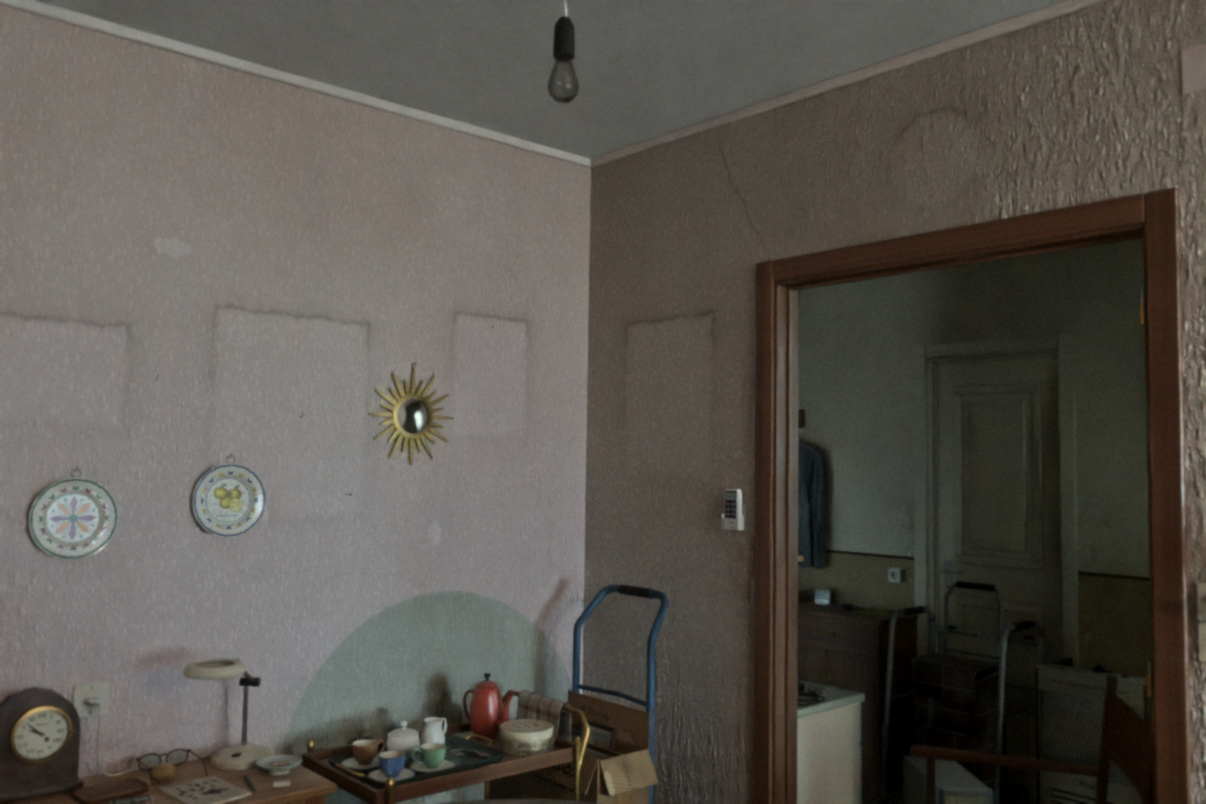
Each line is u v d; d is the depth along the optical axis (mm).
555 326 3497
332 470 2920
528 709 2957
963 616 4760
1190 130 2146
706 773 3068
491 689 2900
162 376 2613
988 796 3352
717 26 2518
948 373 4885
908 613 4575
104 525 2489
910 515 4931
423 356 3138
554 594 3450
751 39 2591
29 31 2436
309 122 2913
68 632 2444
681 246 3269
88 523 2476
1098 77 2297
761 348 2978
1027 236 2388
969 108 2532
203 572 2664
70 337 2471
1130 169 2233
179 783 2382
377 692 2990
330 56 2742
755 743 2916
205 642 2661
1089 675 3883
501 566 3307
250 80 2800
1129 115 2241
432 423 3133
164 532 2602
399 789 2395
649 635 2973
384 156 3073
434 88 2963
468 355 3251
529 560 3384
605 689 3135
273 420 2808
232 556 2717
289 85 2876
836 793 3197
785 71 2796
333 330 2939
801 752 3087
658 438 3301
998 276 4657
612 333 3498
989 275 4691
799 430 5462
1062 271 4436
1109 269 4286
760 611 2928
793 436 2985
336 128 2969
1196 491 2100
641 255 3409
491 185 3337
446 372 3193
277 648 2791
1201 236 2119
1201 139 2129
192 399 2662
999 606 4357
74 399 2472
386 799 2360
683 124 3240
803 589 5386
